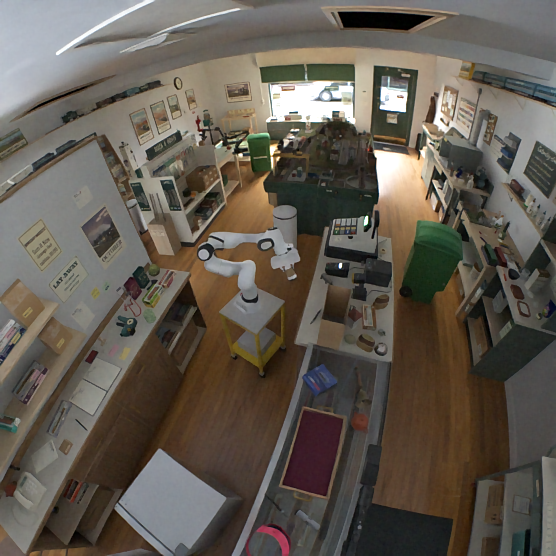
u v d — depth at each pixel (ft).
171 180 10.186
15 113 5.784
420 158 16.580
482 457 5.034
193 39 4.881
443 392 6.507
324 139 12.293
